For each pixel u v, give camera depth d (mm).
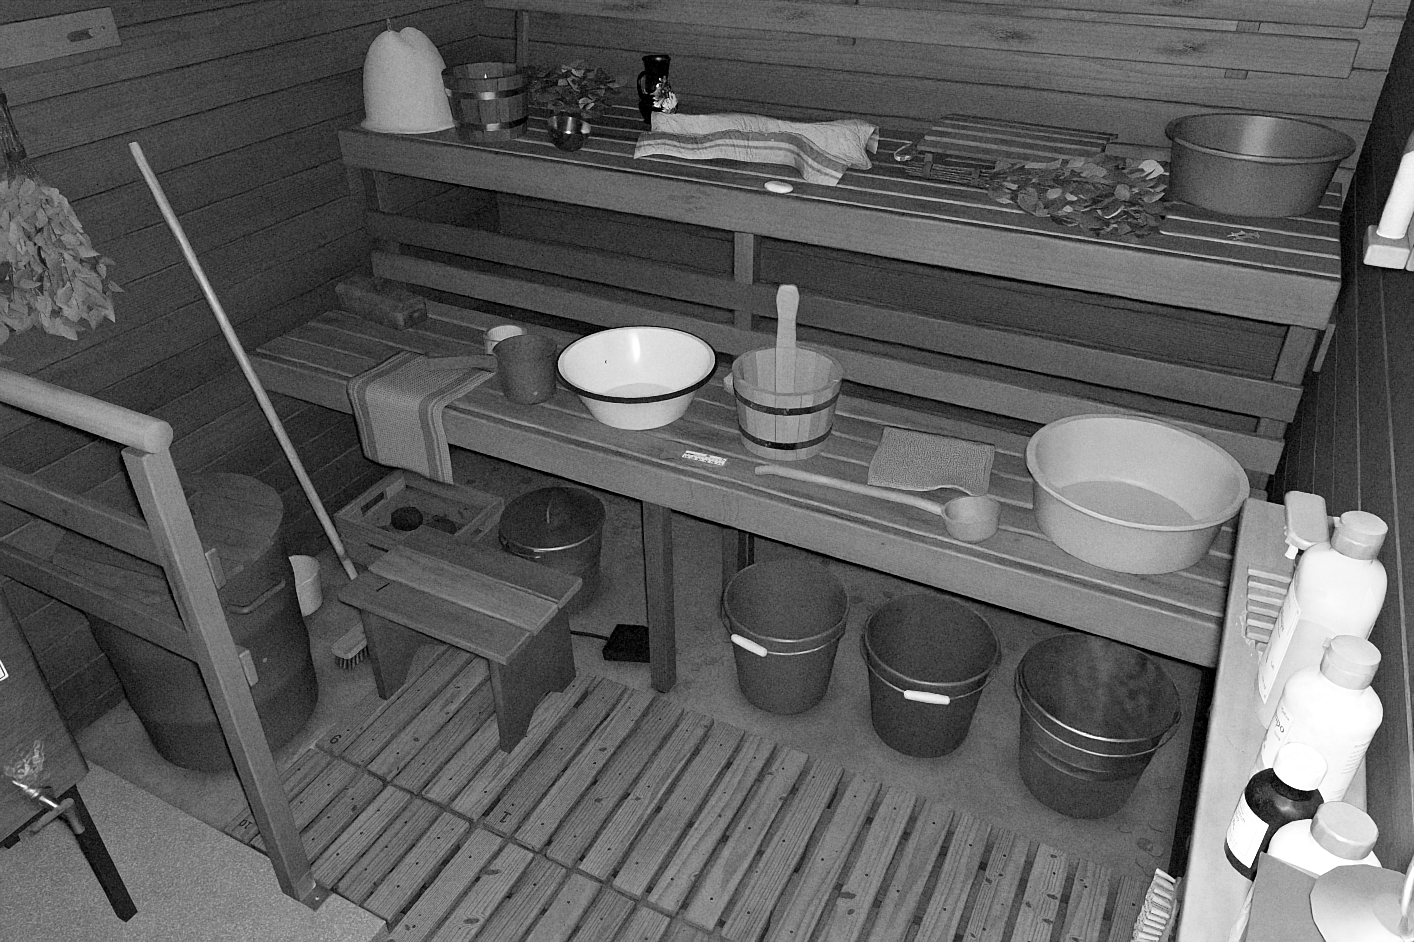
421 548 2309
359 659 2504
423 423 2245
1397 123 1652
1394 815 703
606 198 2265
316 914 1878
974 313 2635
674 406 2094
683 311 3057
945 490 1935
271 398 2565
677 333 2269
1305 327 1736
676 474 1994
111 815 2069
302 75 2427
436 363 2143
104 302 2026
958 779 2178
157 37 2092
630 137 2321
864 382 2222
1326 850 587
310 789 2129
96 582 1952
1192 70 2152
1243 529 1049
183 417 2366
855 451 2055
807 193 2087
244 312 2445
